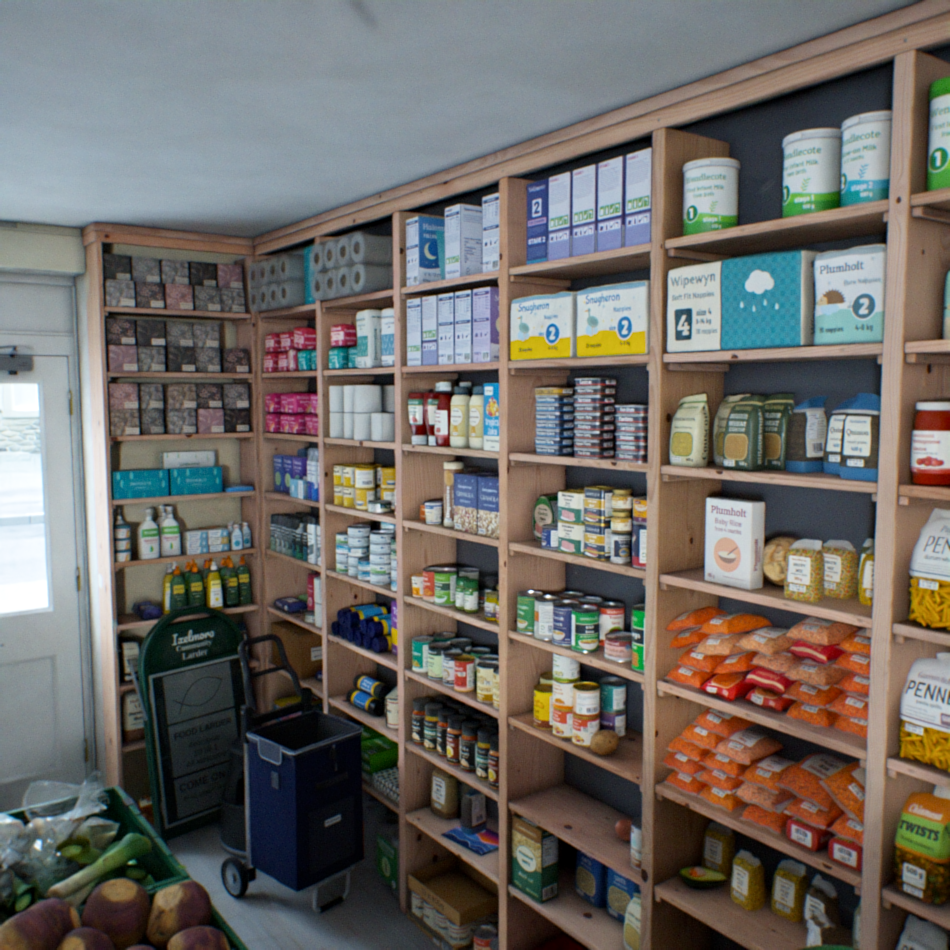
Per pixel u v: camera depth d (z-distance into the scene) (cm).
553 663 252.8
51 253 365.3
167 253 393.5
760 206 213.8
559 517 246.1
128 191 303.7
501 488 263.3
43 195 309.6
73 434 394.3
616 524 229.4
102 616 384.8
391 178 286.1
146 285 371.6
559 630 249.1
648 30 170.0
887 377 167.2
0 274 372.8
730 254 218.0
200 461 398.8
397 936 310.0
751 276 189.8
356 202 319.1
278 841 319.4
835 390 201.0
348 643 347.2
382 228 352.5
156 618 385.6
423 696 320.3
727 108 193.1
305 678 387.4
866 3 158.4
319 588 368.1
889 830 174.9
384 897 334.0
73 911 183.8
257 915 322.6
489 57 183.5
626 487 254.5
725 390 225.1
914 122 161.4
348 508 341.6
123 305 366.4
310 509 417.7
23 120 225.0
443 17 164.0
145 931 189.2
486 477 272.0
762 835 196.3
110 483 368.3
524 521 266.1
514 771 271.1
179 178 285.6
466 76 194.4
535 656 272.6
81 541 399.6
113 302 364.0
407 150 253.3
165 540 387.1
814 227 182.8
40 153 255.8
